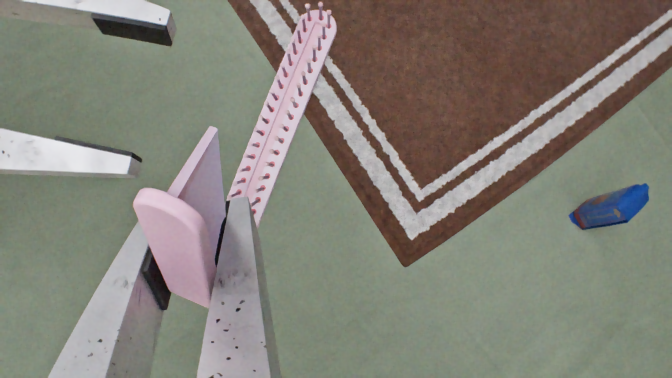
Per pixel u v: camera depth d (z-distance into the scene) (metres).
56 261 0.537
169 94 0.557
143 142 0.551
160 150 0.548
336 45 0.551
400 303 0.509
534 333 0.496
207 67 0.559
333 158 0.532
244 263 0.150
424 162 0.526
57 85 0.570
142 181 0.544
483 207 0.515
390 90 0.539
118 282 0.149
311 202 0.530
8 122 0.567
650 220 0.505
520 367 0.491
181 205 0.101
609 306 0.494
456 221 0.515
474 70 0.538
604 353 0.487
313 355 0.506
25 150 0.169
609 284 0.498
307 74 0.212
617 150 0.519
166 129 0.551
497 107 0.530
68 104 0.565
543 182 0.519
